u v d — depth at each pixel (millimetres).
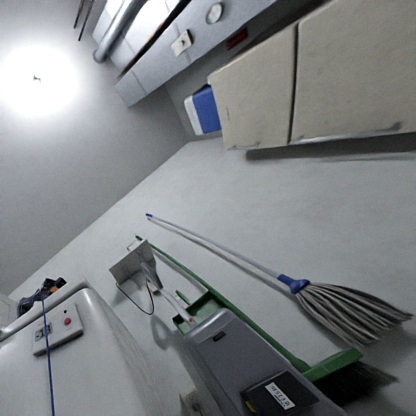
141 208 1212
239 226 408
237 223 420
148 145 1132
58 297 436
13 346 463
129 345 357
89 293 368
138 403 153
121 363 210
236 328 205
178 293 571
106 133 1138
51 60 681
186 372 405
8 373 396
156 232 939
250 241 346
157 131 1001
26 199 1671
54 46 584
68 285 433
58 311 385
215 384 194
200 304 473
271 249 257
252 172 362
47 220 1825
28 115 1079
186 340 319
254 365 138
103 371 216
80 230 1889
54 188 1584
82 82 808
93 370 231
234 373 167
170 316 601
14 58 672
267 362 118
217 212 543
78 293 386
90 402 196
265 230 288
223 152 566
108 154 1287
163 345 557
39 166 1435
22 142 1270
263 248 288
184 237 714
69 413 206
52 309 431
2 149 1314
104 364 223
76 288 404
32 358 367
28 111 1050
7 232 1923
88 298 354
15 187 1584
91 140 1212
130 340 443
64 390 246
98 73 722
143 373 299
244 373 148
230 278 398
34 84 856
